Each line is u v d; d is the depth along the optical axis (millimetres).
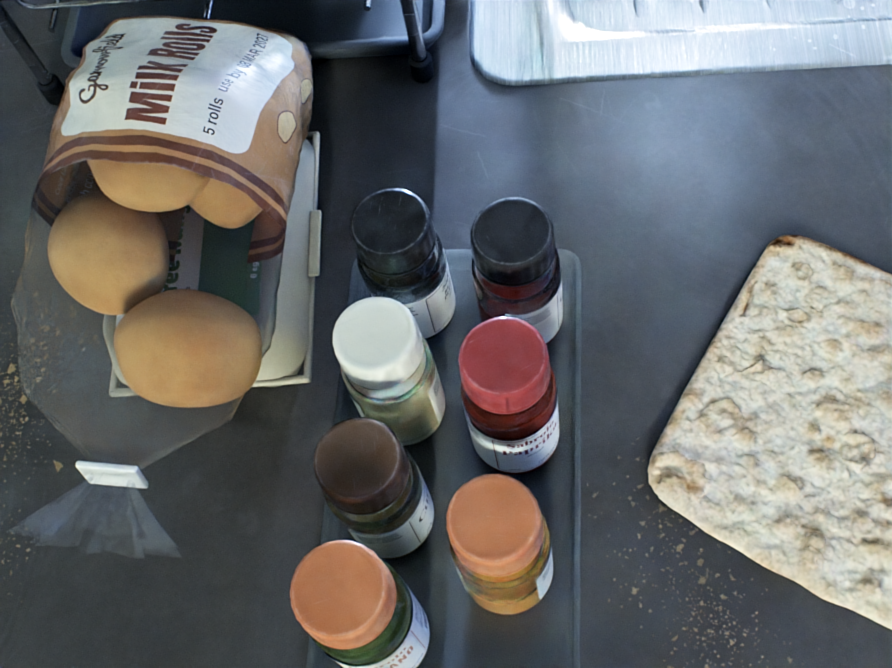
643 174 588
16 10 709
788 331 527
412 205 484
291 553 516
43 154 650
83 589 522
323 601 389
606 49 628
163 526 531
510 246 467
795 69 606
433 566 504
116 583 521
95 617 514
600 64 624
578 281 563
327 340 567
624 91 615
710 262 558
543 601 491
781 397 516
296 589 392
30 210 632
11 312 601
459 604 495
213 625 505
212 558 520
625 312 551
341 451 434
